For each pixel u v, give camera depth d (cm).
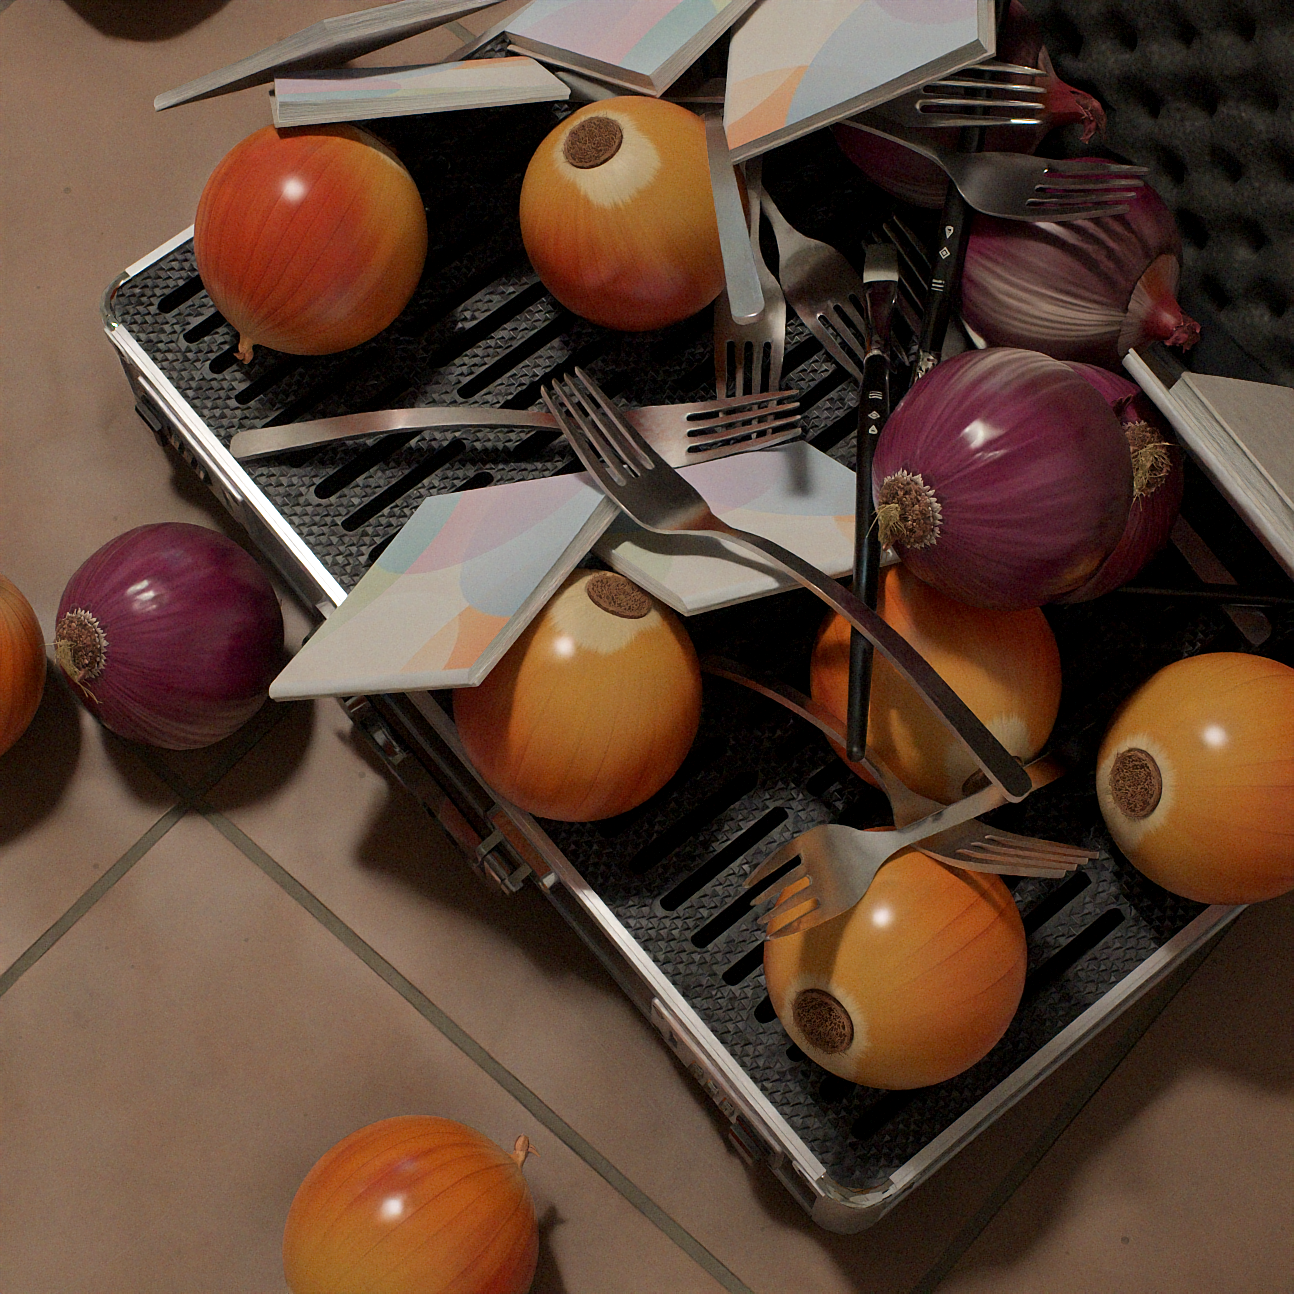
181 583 81.3
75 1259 80.5
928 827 72.0
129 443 91.9
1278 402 82.6
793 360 87.6
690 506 76.3
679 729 75.1
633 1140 82.0
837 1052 71.7
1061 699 81.5
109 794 86.6
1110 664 82.8
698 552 76.2
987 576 70.1
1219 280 85.0
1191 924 78.4
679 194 80.2
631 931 78.5
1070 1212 81.1
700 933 79.5
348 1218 73.4
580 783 74.3
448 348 87.0
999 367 70.1
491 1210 74.3
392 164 82.1
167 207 95.8
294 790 86.7
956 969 70.4
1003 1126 82.2
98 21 99.2
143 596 80.9
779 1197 81.2
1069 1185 81.4
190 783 86.8
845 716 75.2
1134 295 80.1
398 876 85.5
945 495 69.0
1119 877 79.2
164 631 80.8
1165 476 76.5
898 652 71.6
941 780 74.9
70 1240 80.7
